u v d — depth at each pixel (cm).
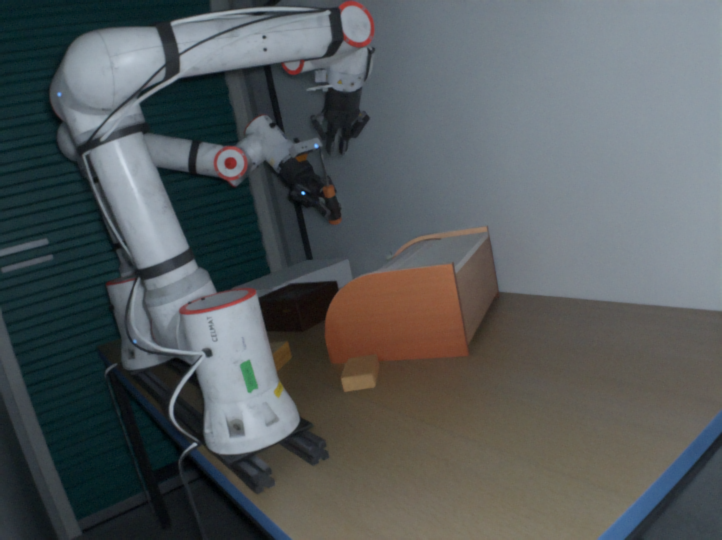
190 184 220.6
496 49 126.0
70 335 193.4
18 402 181.6
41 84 186.4
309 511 67.5
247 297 79.7
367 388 102.3
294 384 111.8
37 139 185.3
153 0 207.6
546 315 120.2
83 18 193.8
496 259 144.3
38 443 185.3
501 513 59.4
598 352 95.2
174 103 215.7
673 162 99.9
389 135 165.7
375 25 157.1
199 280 89.8
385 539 59.3
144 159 85.3
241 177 133.5
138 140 84.8
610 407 76.1
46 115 186.8
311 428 90.6
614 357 91.6
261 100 224.2
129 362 131.7
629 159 107.2
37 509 134.2
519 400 84.8
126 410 182.4
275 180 228.8
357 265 199.0
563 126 117.6
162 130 213.3
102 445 200.3
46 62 187.0
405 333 111.3
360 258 196.3
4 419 139.5
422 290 107.8
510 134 129.8
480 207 144.0
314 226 216.4
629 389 79.7
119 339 183.5
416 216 165.8
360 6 92.0
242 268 234.4
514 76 124.2
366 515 64.4
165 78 76.0
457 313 106.2
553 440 71.5
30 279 185.2
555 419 76.6
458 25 132.9
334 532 62.3
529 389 87.7
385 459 76.3
